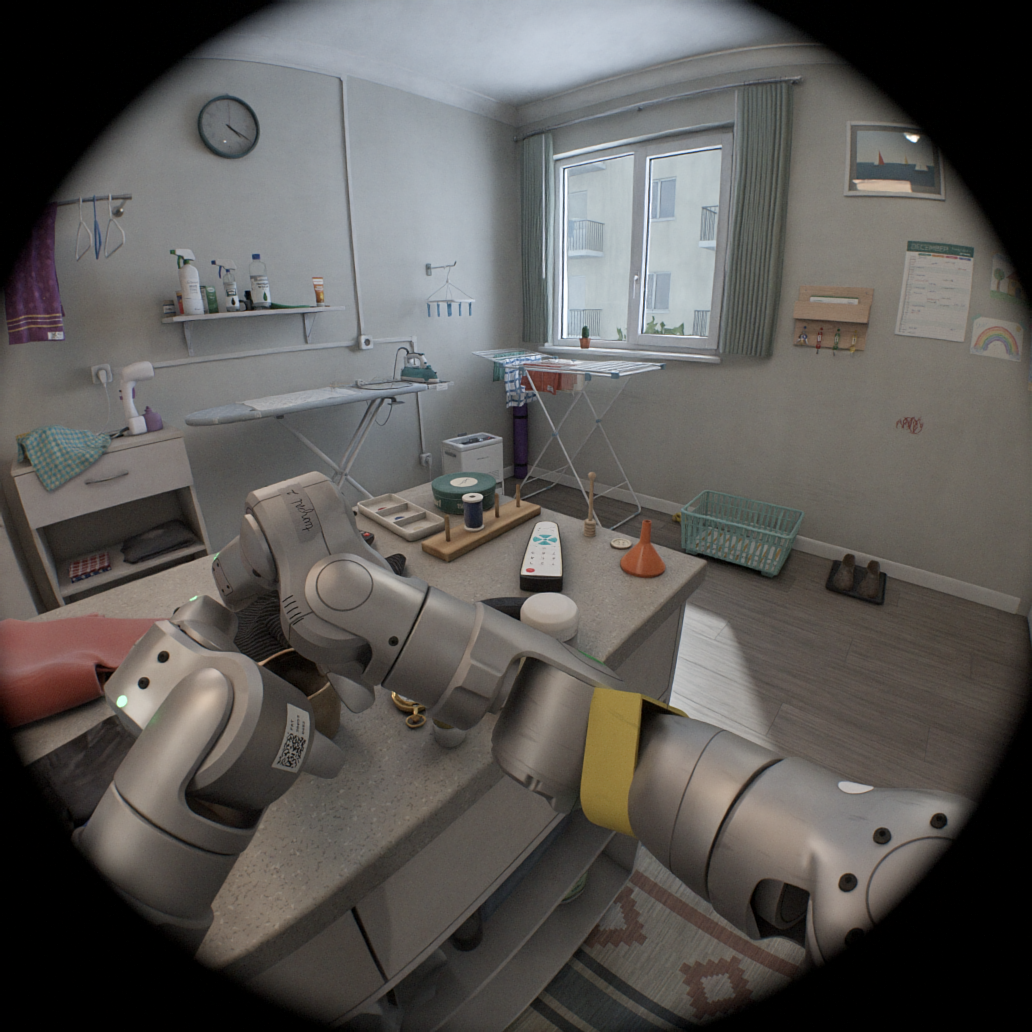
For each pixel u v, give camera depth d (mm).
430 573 695
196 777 157
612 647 537
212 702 169
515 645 242
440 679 233
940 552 2162
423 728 434
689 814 169
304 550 234
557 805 229
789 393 2470
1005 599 1973
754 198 2232
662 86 2379
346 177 2357
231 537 2407
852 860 120
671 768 186
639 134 2559
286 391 2440
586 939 959
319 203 2298
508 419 3750
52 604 1841
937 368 1973
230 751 162
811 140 2017
